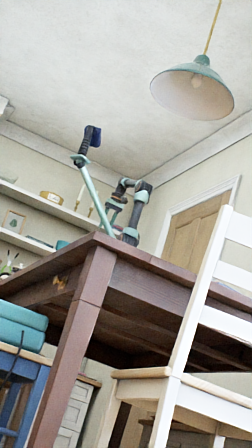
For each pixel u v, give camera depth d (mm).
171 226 4979
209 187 4648
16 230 5301
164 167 5413
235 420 1771
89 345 3279
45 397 1766
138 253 1898
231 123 4516
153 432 1679
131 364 3333
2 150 5522
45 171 5636
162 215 5233
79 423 4859
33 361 2242
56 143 5626
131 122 4924
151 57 4115
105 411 2002
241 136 4487
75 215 5425
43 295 2366
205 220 4516
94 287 1853
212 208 4469
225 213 1821
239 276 1812
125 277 1933
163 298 1969
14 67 4704
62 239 5574
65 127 5311
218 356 2351
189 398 1736
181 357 1730
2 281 2761
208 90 3105
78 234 5641
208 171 4775
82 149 2521
